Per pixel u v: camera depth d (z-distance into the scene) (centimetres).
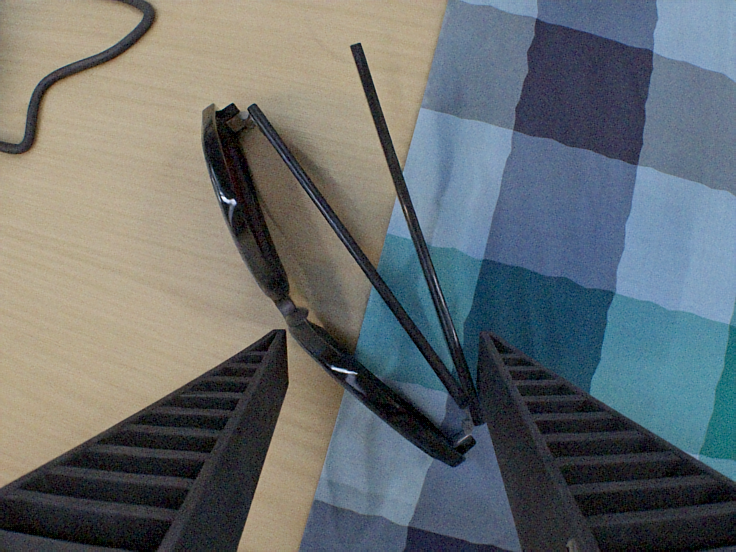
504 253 18.8
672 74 19.0
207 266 19.7
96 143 20.6
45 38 21.4
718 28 19.0
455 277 18.8
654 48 19.2
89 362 19.6
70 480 9.0
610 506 8.6
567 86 19.3
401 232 19.1
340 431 18.6
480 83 19.5
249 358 14.8
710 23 19.0
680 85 18.9
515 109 19.3
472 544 17.8
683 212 18.3
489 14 19.8
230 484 10.4
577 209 18.7
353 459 18.4
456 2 19.9
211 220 19.9
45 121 20.9
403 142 19.6
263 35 20.5
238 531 10.8
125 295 19.8
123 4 21.3
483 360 15.8
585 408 11.9
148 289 19.7
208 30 20.8
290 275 19.4
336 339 19.0
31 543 7.0
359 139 19.8
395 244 19.1
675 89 18.9
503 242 18.8
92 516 8.1
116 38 21.1
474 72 19.6
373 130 19.8
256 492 18.6
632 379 18.0
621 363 18.0
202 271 19.7
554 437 10.3
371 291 19.0
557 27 19.5
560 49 19.4
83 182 20.4
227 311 19.4
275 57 20.4
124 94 20.7
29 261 20.3
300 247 19.5
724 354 17.7
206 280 19.6
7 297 20.2
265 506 18.6
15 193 20.7
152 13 20.7
